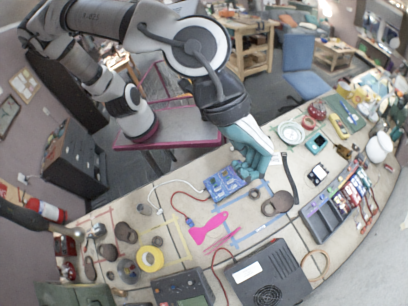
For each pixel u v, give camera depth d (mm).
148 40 123
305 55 1172
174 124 644
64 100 1504
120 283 315
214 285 294
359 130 412
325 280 226
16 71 594
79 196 1375
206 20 109
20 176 632
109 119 2263
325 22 2369
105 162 1700
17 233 402
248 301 215
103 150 1778
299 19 2429
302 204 354
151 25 112
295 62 1229
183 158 1401
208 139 569
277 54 2428
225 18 1669
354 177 308
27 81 810
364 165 326
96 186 1405
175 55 129
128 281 309
